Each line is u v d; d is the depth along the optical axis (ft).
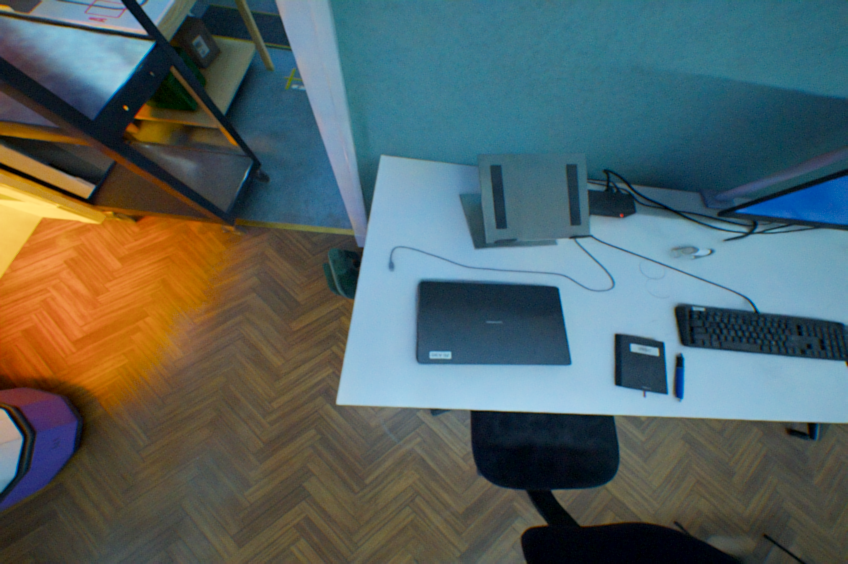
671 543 1.423
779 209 1.166
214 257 3.781
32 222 3.616
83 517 2.711
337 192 4.378
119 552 2.653
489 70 1.234
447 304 1.394
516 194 1.352
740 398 1.458
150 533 2.725
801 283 1.783
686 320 1.527
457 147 1.774
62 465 2.713
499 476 1.876
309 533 2.861
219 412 3.149
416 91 1.369
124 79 1.990
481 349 1.332
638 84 1.255
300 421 3.212
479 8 0.998
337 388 3.375
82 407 3.023
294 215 4.148
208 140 4.452
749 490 3.494
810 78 1.177
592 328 1.505
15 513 2.668
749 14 0.964
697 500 3.385
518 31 1.066
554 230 1.399
